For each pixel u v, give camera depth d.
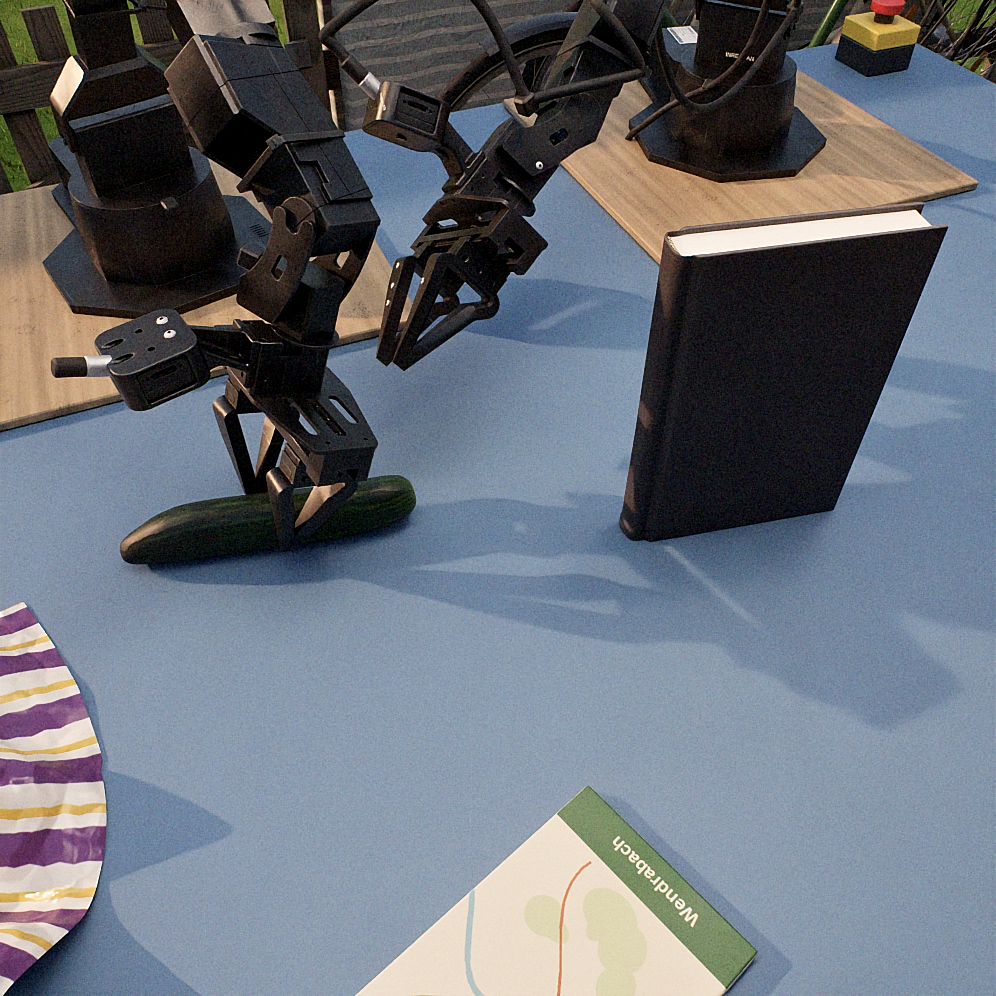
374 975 0.418
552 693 0.521
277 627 0.555
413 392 0.708
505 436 0.672
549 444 0.666
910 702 0.515
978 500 0.623
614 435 0.672
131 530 0.611
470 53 2.223
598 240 0.861
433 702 0.518
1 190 2.093
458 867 0.453
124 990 0.414
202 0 0.459
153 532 0.568
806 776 0.484
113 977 0.418
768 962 0.420
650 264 0.832
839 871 0.449
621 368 0.727
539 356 0.738
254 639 0.549
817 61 1.161
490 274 0.570
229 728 0.507
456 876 0.450
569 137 0.592
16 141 2.034
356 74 0.547
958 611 0.558
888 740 0.498
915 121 1.037
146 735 0.505
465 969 0.412
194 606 0.567
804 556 0.590
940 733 0.501
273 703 0.518
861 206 0.885
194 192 0.758
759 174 0.919
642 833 0.464
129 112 0.725
